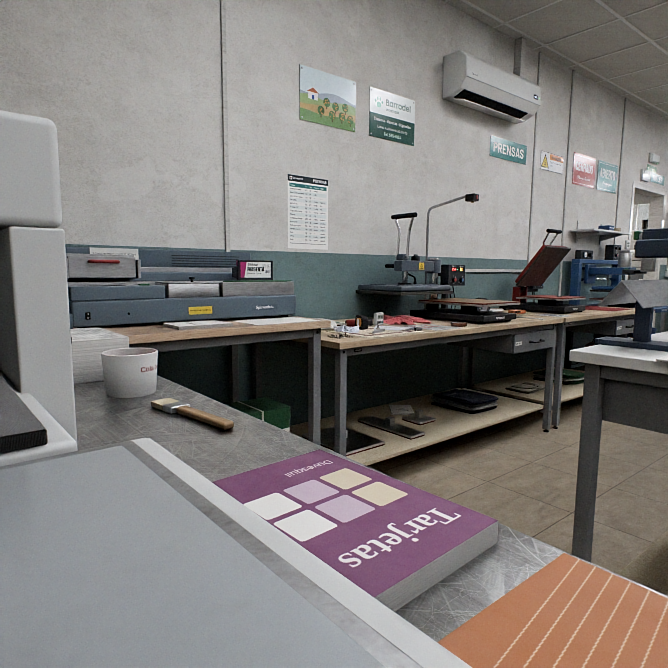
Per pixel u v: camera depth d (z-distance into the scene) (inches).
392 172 135.74
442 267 141.34
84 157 88.54
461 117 151.31
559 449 126.45
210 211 104.30
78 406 30.70
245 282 85.31
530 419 152.08
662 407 50.34
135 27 91.58
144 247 96.64
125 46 90.85
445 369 159.07
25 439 14.01
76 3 85.35
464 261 159.46
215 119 102.92
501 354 178.27
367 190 130.79
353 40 122.92
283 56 111.27
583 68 187.16
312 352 85.28
